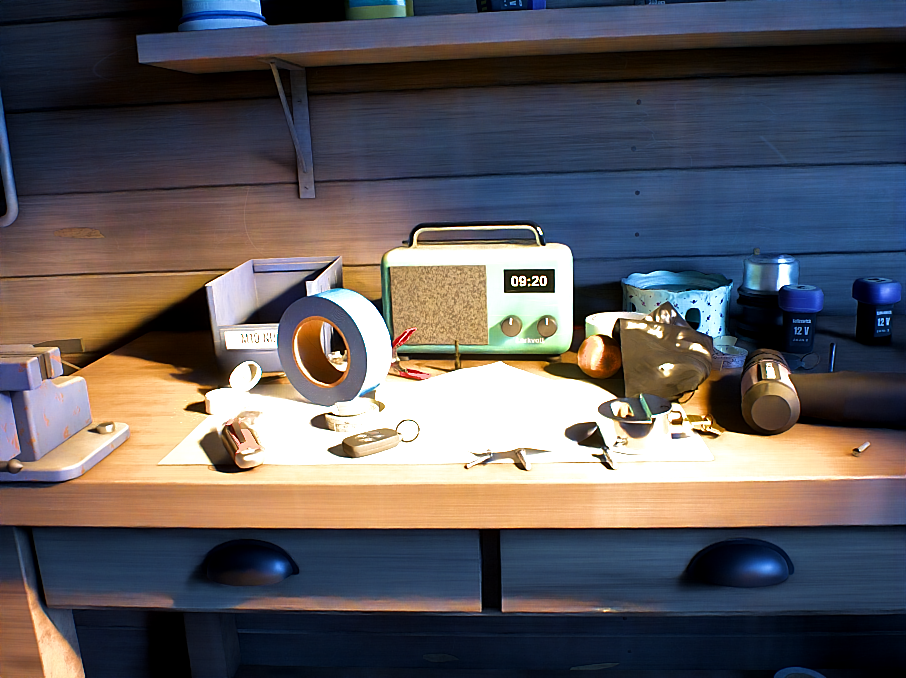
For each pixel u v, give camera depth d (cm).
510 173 124.5
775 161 120.7
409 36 101.3
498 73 120.7
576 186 124.0
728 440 76.7
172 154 127.5
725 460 72.1
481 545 86.5
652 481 69.0
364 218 127.8
